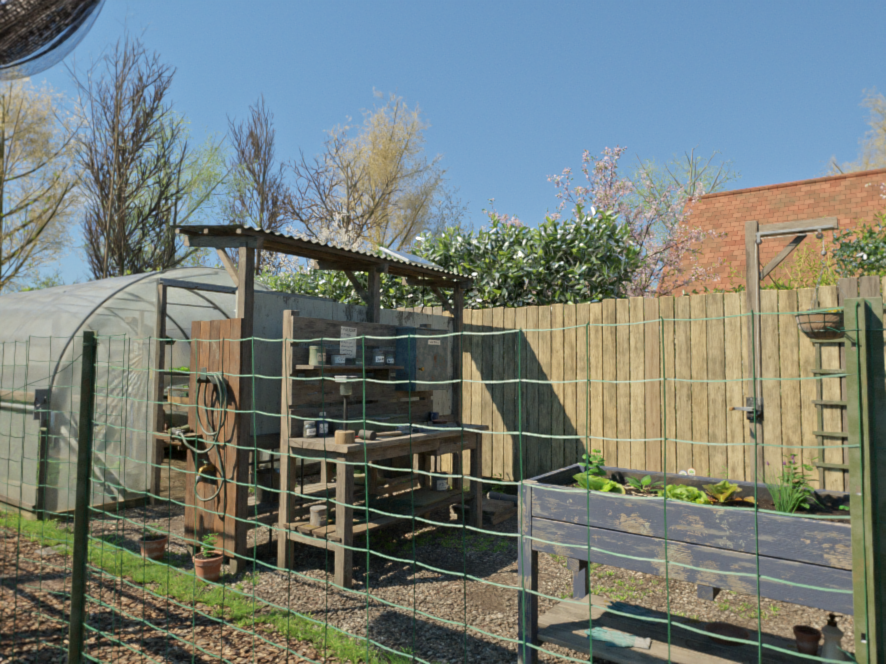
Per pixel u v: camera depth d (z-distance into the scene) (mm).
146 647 2643
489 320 5997
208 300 7290
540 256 6301
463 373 6143
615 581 3513
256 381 3818
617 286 6649
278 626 2867
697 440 4808
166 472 6878
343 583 3323
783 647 2203
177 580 3416
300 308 4128
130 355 9533
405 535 4422
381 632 2835
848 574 1718
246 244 3704
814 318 3381
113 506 5077
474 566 3756
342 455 3377
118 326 5165
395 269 5290
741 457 4617
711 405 4762
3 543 4145
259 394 3834
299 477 6618
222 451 3693
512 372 5816
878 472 621
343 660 2541
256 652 2631
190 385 3931
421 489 4642
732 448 4657
